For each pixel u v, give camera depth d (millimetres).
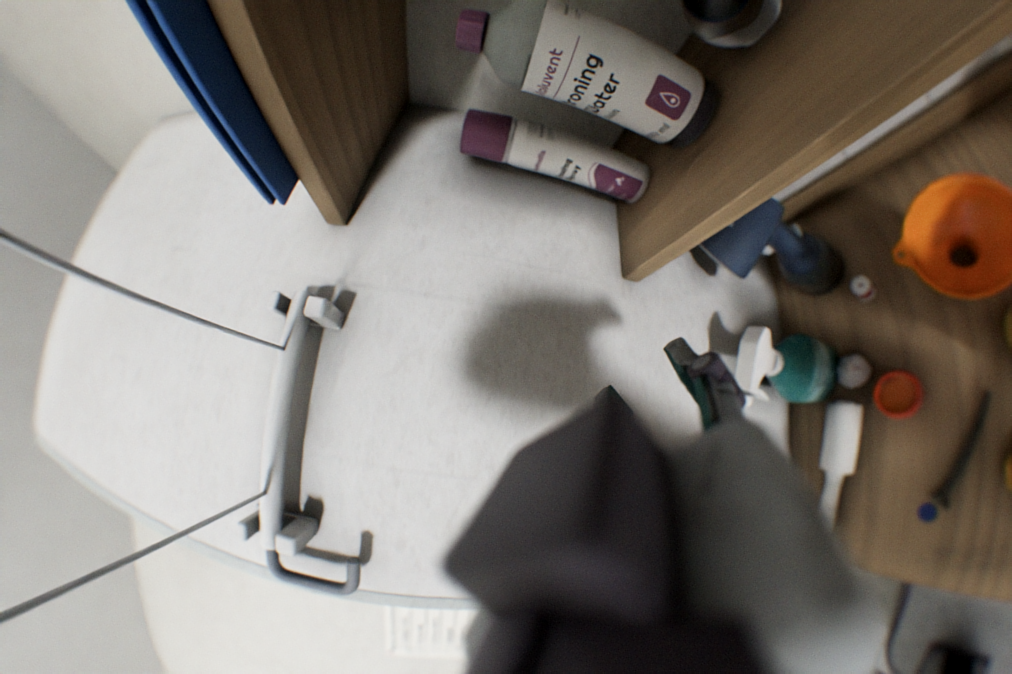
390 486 183
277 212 204
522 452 54
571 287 261
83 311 103
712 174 155
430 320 221
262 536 120
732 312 325
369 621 423
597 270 274
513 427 218
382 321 211
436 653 433
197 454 139
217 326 91
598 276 272
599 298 266
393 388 201
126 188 141
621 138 295
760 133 109
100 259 120
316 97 114
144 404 127
